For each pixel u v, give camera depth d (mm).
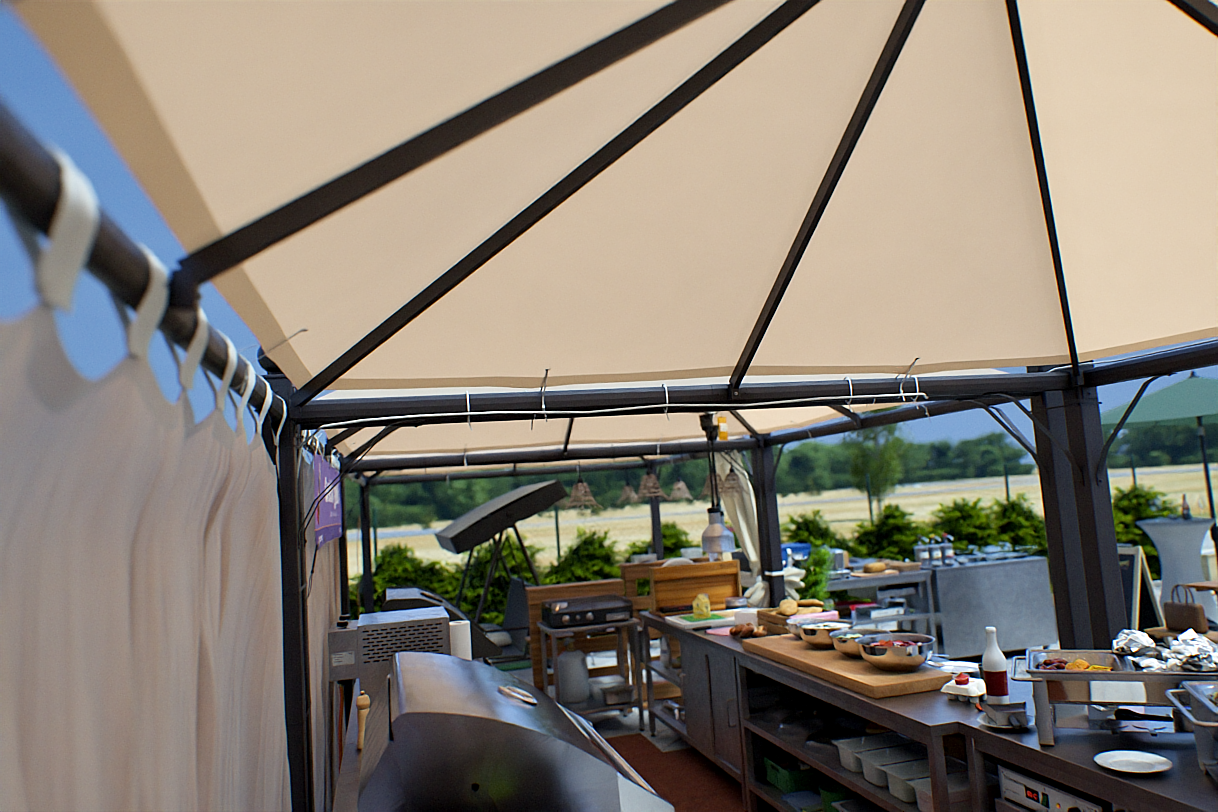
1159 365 3030
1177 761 2468
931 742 3020
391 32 941
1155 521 8789
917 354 3053
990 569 8061
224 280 1395
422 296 2357
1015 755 2780
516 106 1367
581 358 2713
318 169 1222
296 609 2554
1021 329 3059
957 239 2600
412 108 1208
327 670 4918
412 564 9867
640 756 5849
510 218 2211
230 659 2135
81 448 1077
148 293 1097
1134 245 2541
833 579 7781
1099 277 2767
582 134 1827
